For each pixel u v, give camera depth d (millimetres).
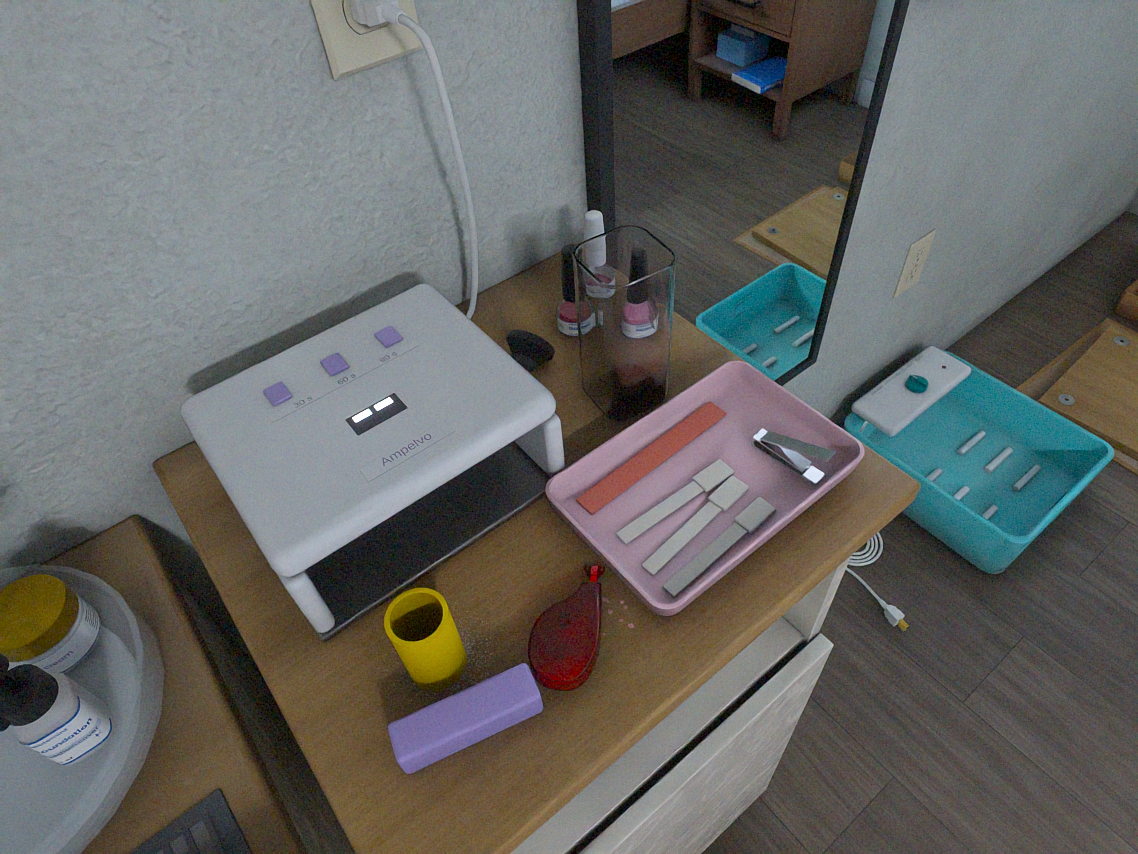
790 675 710
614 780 655
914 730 1186
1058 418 1431
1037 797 1113
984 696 1215
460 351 512
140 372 538
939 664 1253
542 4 571
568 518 502
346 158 543
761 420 573
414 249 628
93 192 454
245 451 463
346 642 474
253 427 476
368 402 485
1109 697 1203
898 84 955
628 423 583
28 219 441
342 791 415
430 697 448
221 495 558
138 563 570
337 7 476
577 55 619
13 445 511
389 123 549
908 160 1090
